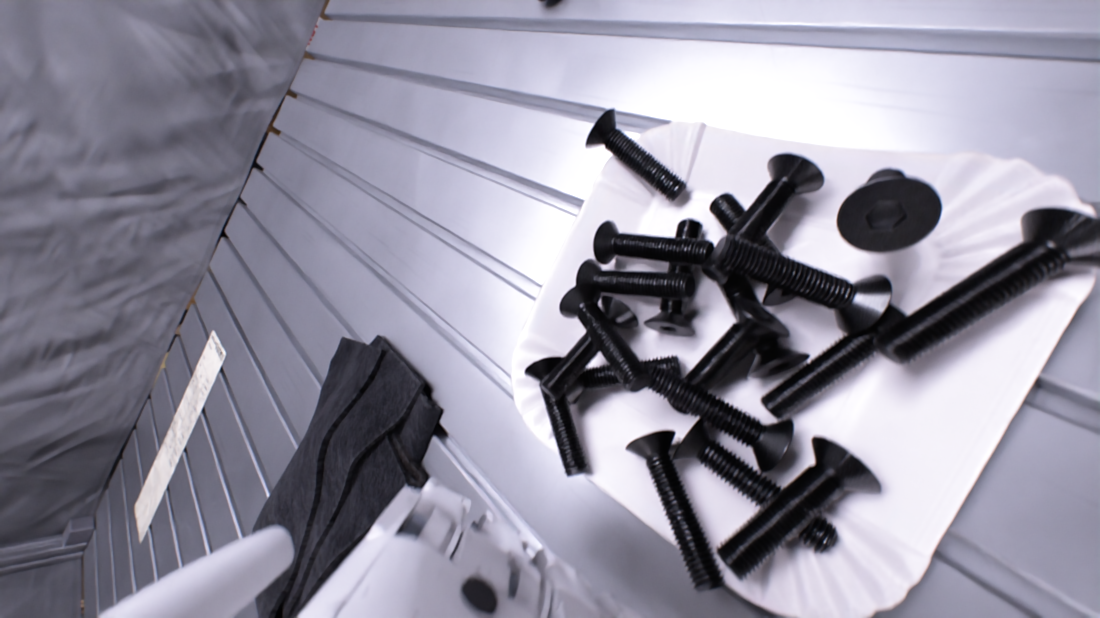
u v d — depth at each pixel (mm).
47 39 404
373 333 321
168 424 532
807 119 176
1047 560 115
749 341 148
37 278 477
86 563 599
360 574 51
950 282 136
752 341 148
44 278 481
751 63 195
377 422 263
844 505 138
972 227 134
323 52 510
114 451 620
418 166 336
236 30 490
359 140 404
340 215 393
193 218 553
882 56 165
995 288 111
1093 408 124
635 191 209
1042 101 136
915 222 111
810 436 151
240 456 401
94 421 578
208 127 521
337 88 462
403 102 372
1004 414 115
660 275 170
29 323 485
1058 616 119
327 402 303
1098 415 123
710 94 204
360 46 451
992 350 122
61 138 440
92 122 448
